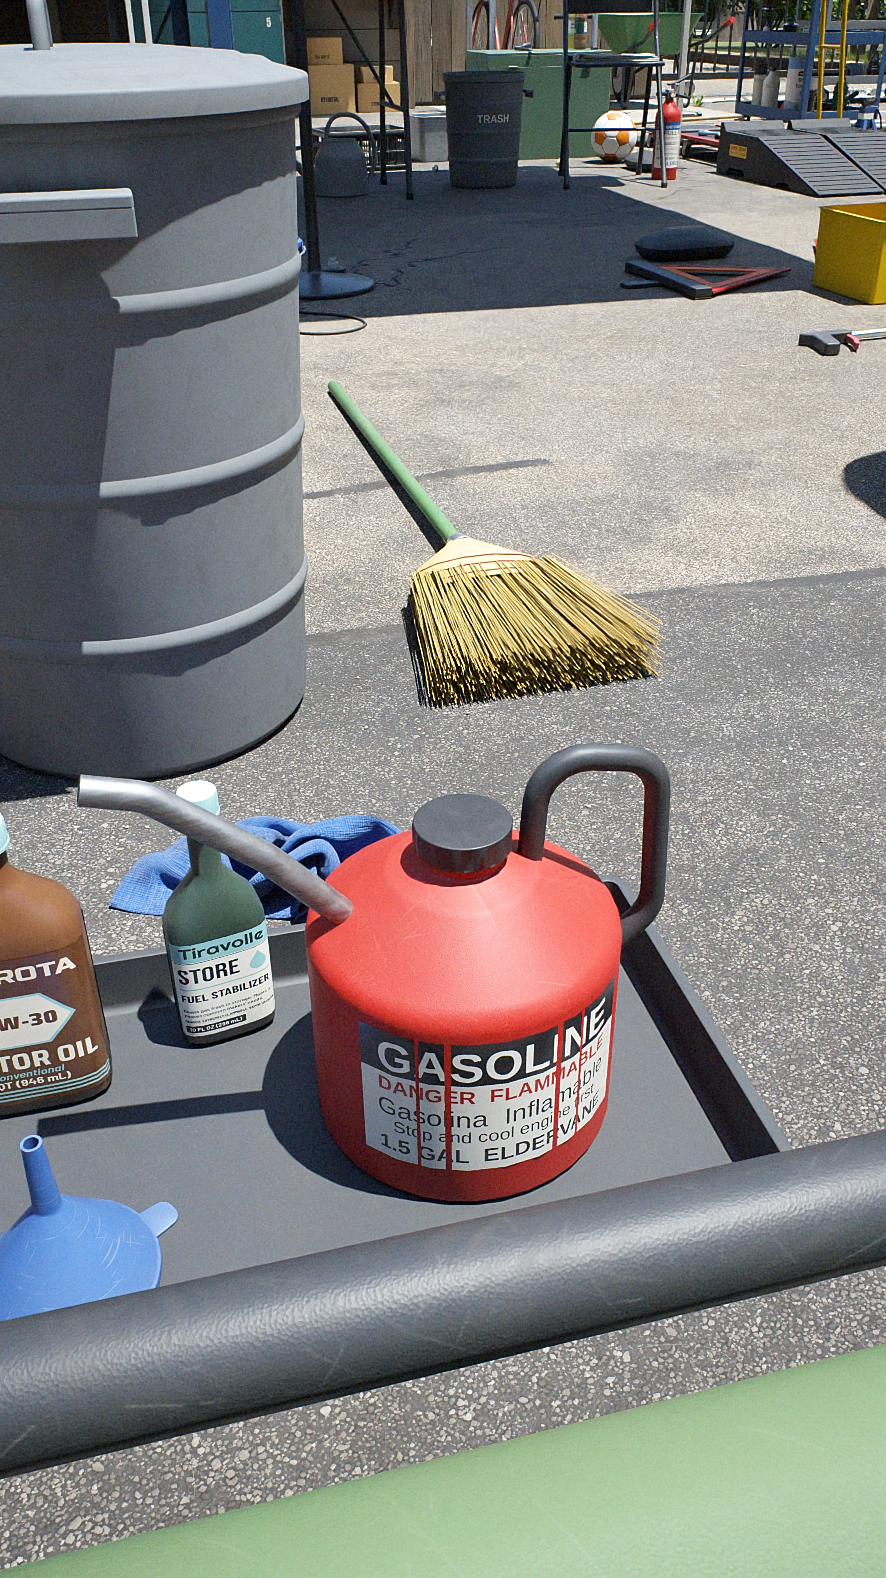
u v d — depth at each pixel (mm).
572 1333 229
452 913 754
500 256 3822
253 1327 216
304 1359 216
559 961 756
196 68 980
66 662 1177
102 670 1184
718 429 2274
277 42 8231
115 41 4454
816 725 1349
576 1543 182
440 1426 691
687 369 2642
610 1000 795
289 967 996
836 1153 246
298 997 984
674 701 1399
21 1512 654
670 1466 194
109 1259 739
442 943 748
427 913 757
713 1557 180
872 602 1621
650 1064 918
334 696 1417
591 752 768
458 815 782
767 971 1010
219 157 1002
